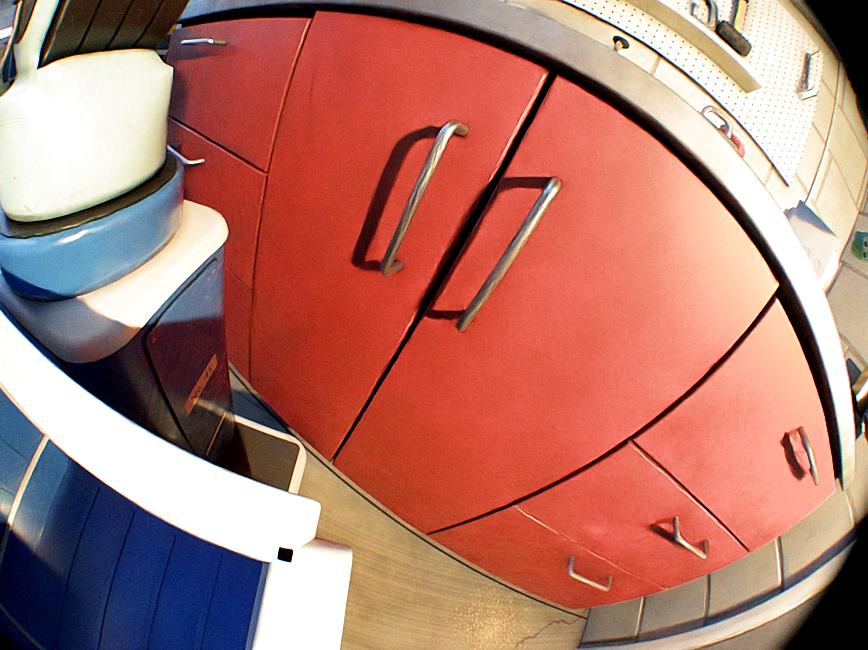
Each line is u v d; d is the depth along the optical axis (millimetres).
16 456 159
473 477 393
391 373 387
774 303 110
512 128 200
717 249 140
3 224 65
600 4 351
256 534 63
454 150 233
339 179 306
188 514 58
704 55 252
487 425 339
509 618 486
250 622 249
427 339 333
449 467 410
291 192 350
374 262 328
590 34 432
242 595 282
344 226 329
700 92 330
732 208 122
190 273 198
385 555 572
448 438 383
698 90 331
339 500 645
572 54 136
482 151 222
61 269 102
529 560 423
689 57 288
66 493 222
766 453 126
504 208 233
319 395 510
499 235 246
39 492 178
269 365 572
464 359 318
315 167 315
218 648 188
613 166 170
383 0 176
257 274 463
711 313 158
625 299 204
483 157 223
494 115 202
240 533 61
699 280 158
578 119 169
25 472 174
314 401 530
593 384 248
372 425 463
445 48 191
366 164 282
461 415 354
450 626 453
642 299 195
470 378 324
